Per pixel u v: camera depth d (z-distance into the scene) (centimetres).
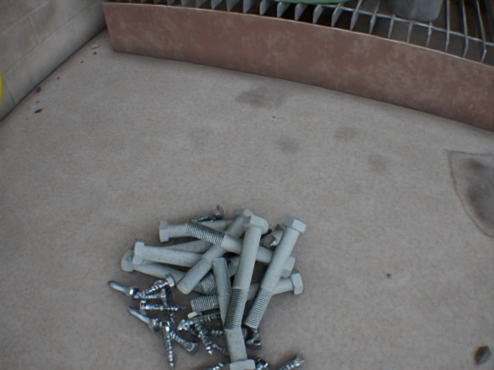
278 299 50.6
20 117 77.4
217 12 74.4
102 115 75.8
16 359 44.5
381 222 57.8
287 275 49.3
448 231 56.2
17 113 78.5
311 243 55.9
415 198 60.4
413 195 60.8
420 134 69.7
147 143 70.0
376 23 96.6
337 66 73.9
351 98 76.6
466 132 70.0
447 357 44.1
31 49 79.1
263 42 76.0
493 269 51.6
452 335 46.0
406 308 48.9
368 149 67.5
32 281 52.3
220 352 46.2
